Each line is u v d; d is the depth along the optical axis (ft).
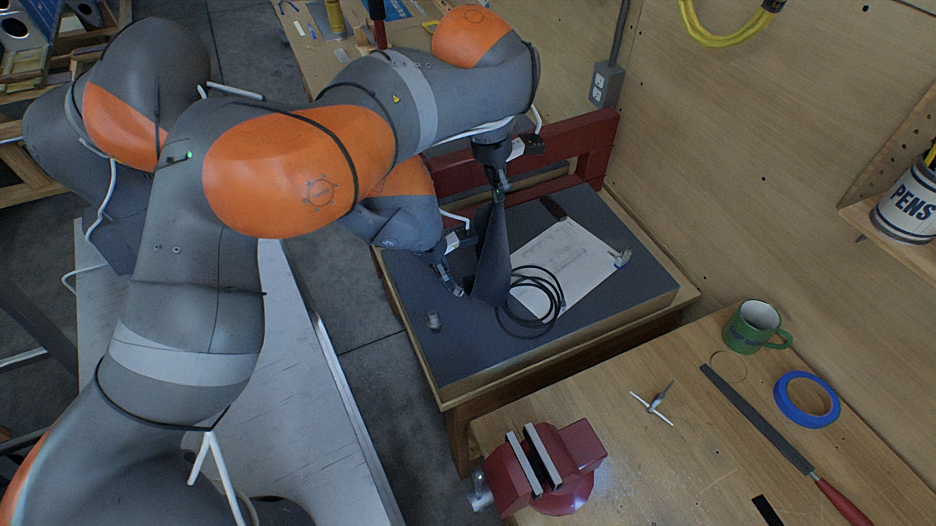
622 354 3.404
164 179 1.576
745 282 3.687
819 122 2.778
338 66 5.975
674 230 4.246
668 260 4.367
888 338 2.823
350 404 5.785
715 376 3.269
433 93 1.950
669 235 4.331
